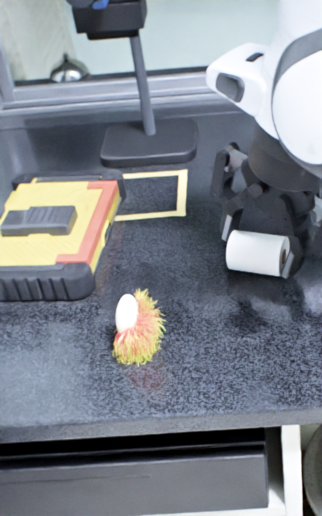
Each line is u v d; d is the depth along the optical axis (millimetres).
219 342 707
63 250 787
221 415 642
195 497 771
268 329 716
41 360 704
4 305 770
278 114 480
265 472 746
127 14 744
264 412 641
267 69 589
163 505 779
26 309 763
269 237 758
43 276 750
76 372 689
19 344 723
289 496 788
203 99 1107
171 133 1002
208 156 978
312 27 535
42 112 1112
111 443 740
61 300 770
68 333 731
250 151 664
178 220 868
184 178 939
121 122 1037
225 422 648
